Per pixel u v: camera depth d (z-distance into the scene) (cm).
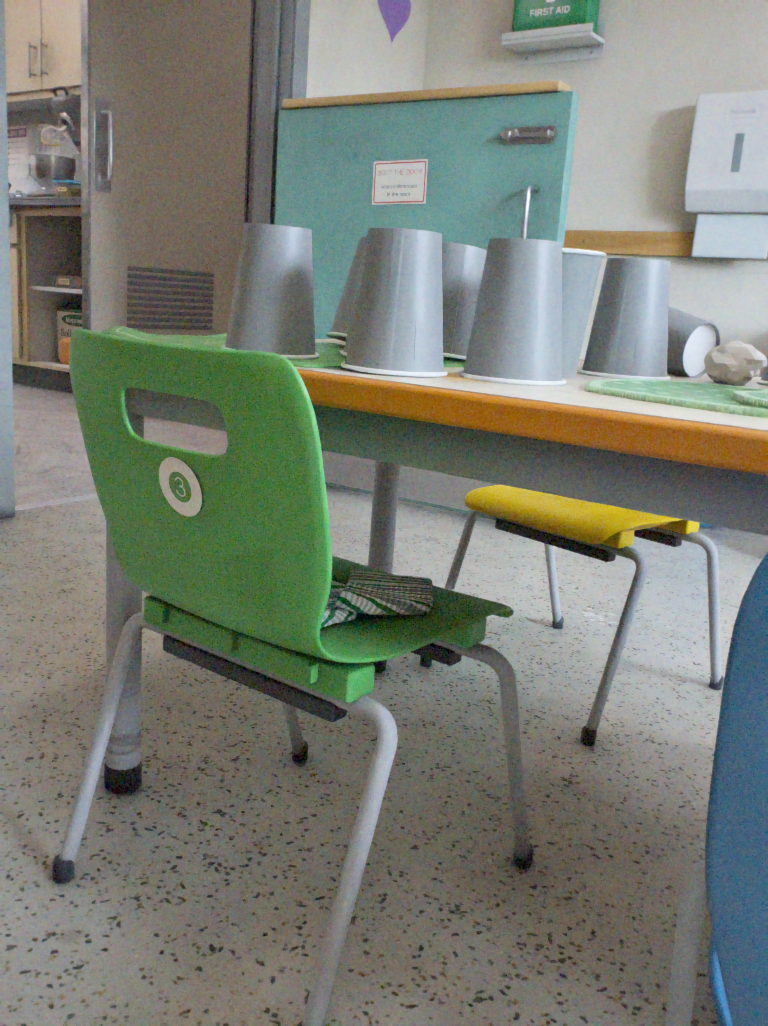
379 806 70.6
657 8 269.3
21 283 458.7
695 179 259.9
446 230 239.8
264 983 77.1
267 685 78.0
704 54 263.7
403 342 73.8
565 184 221.8
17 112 534.7
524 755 119.6
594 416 59.9
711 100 254.5
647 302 88.5
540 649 157.3
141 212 393.7
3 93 197.3
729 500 60.7
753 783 28.5
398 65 304.6
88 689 129.8
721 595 195.7
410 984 78.2
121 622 99.2
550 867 96.0
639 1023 75.7
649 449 58.1
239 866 92.5
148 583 79.5
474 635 85.5
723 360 90.5
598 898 91.5
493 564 207.0
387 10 294.7
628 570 209.9
